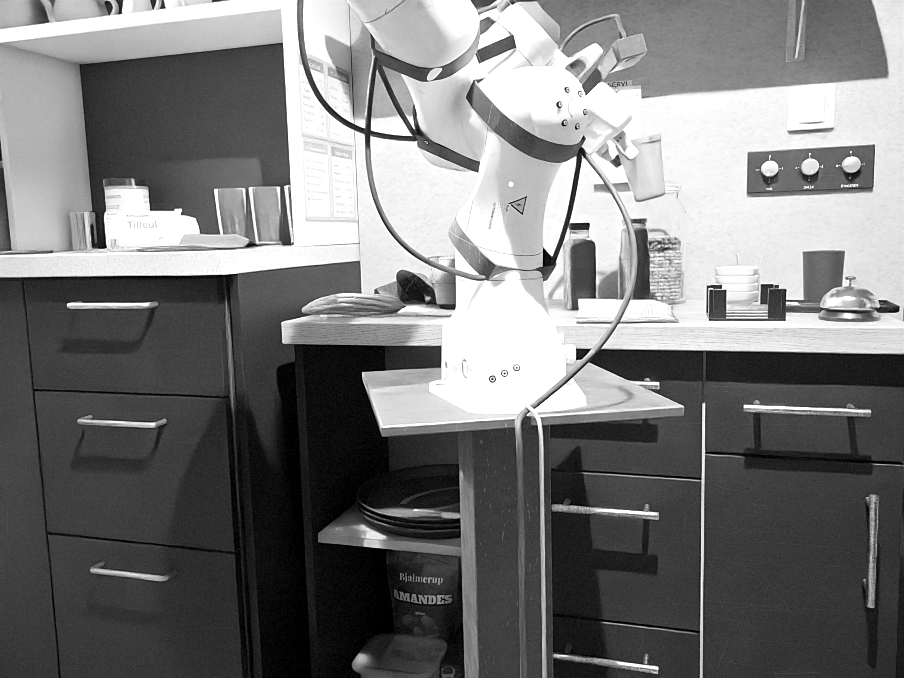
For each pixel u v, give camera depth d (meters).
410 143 1.765
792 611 1.234
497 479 0.983
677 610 1.288
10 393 1.505
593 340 1.247
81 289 1.425
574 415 0.863
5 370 1.501
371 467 1.766
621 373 1.265
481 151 0.932
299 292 1.558
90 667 1.533
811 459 1.201
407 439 1.845
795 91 1.514
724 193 1.583
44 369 1.473
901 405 1.151
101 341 1.426
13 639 1.584
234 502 1.396
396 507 1.573
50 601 1.542
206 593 1.429
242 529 1.418
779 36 1.518
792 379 1.190
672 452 1.258
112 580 1.490
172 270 1.336
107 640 1.512
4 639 1.591
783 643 1.245
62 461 1.489
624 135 1.235
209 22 1.633
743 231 1.582
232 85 1.873
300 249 1.560
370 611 1.770
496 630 1.007
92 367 1.440
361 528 1.534
